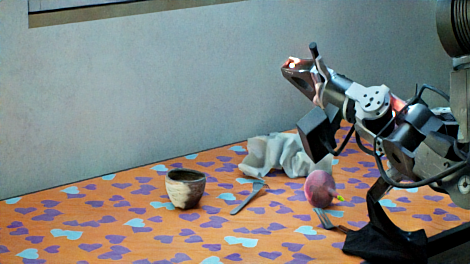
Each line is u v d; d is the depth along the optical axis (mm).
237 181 2418
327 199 2228
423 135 1543
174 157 2591
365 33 3099
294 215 2209
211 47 2681
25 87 2316
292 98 2925
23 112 2323
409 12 3229
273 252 2012
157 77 2573
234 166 2527
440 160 1480
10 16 2260
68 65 2385
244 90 2789
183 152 2674
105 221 2155
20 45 2289
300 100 2949
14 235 2072
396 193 2358
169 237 2077
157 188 2361
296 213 2220
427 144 1505
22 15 2280
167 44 2578
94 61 2434
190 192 2194
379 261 1978
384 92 1603
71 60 2389
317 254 2007
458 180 1455
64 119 2402
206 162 2554
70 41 2378
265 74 2834
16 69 2292
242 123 2804
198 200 2224
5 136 2301
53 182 2410
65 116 2403
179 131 2653
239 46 2750
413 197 2334
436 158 1485
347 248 2022
